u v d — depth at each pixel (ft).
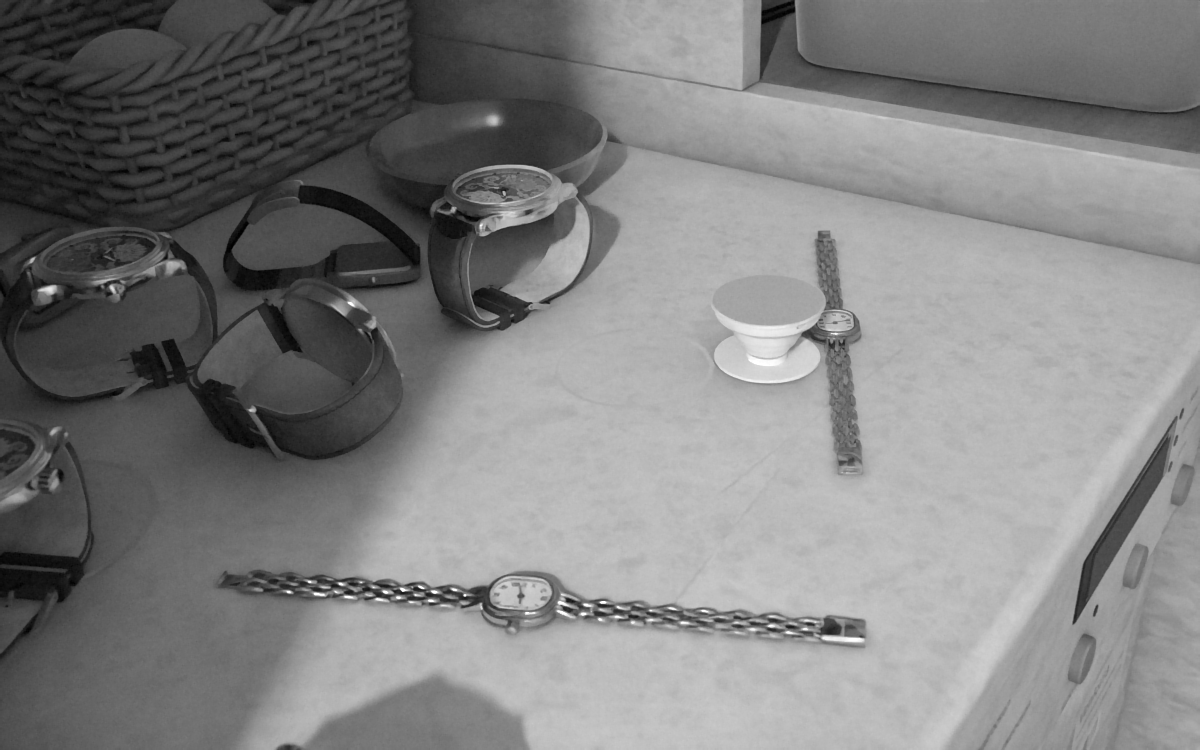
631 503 1.308
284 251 1.860
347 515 1.310
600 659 1.116
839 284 1.694
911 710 1.052
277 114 2.037
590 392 1.495
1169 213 1.737
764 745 1.026
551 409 1.467
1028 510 1.273
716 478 1.339
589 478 1.348
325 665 1.124
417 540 1.270
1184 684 2.047
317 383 1.537
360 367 1.458
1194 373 1.548
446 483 1.351
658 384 1.505
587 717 1.059
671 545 1.247
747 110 2.043
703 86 2.071
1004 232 1.819
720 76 2.044
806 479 1.331
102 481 1.380
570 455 1.386
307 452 1.366
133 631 1.173
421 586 1.200
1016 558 1.211
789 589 1.185
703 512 1.290
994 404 1.439
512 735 1.046
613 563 1.227
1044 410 1.425
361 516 1.307
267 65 1.984
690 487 1.327
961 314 1.620
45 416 1.497
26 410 1.510
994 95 1.970
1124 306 1.620
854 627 1.124
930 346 1.555
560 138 2.081
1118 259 1.732
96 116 1.816
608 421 1.441
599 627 1.151
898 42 2.009
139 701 1.097
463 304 1.586
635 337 1.603
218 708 1.086
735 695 1.074
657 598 1.182
